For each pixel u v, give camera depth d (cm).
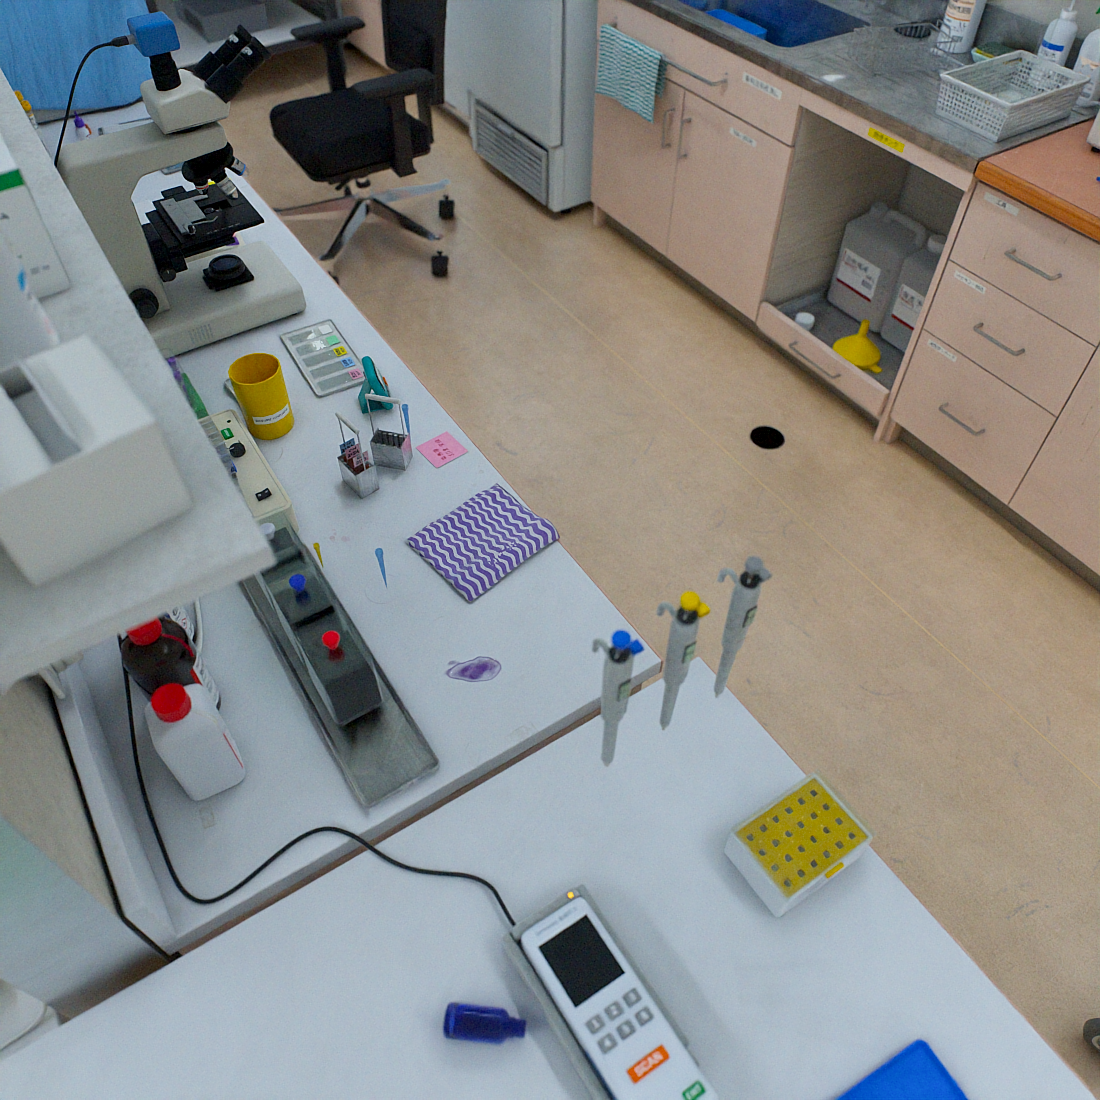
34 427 60.4
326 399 147.3
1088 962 161.4
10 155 75.5
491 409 263.7
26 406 61.8
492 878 95.3
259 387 132.7
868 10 247.5
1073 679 201.9
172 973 88.7
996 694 199.4
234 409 145.7
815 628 211.6
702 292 301.9
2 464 55.1
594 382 271.9
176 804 100.7
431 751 103.9
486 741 106.0
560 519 234.7
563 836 98.3
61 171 132.2
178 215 147.7
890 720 195.2
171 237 145.9
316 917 92.5
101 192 134.8
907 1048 83.2
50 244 79.5
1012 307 199.5
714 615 214.2
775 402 265.8
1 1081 82.0
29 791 75.1
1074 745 190.8
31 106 212.7
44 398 57.9
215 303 155.0
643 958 89.8
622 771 103.5
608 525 233.3
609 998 81.5
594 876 95.4
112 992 90.3
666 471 246.5
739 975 88.7
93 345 63.2
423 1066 83.3
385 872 95.7
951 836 177.7
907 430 251.3
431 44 276.4
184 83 134.0
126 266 144.4
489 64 320.9
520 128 324.9
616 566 224.2
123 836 89.2
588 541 229.7
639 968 85.7
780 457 250.2
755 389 269.8
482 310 296.8
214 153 142.1
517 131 341.7
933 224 267.8
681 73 255.9
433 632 116.4
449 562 123.8
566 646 115.0
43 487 55.3
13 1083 81.9
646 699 109.8
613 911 92.9
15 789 71.6
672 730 107.0
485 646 115.0
